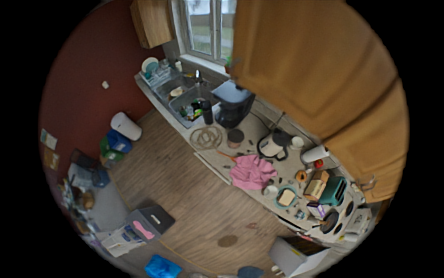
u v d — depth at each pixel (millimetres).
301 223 489
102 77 796
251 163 745
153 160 1592
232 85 659
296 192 617
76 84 451
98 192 1083
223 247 935
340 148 262
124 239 508
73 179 512
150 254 622
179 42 950
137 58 1064
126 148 1535
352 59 91
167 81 1164
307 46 162
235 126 856
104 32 340
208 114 743
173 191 1383
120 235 525
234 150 794
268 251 828
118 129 1270
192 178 1499
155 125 1903
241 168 711
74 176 549
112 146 1287
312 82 227
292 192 606
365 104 127
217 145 799
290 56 219
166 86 1201
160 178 1462
